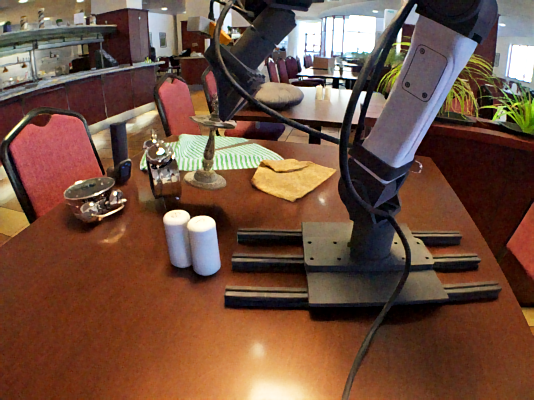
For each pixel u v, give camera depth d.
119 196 0.596
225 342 0.347
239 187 0.726
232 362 0.322
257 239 0.526
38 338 0.318
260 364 0.321
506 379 0.269
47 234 0.531
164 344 0.338
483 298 0.392
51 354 0.301
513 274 1.136
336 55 12.846
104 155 3.181
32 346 0.304
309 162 0.839
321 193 0.703
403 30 6.384
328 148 0.997
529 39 7.582
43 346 0.308
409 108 0.312
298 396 0.285
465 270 0.455
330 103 1.772
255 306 0.401
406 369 0.306
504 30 8.089
